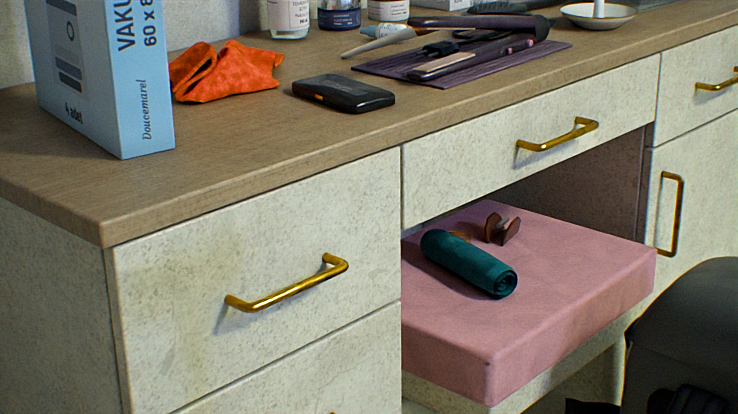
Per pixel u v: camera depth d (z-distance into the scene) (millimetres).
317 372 1110
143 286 910
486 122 1217
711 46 1590
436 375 1303
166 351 948
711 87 1566
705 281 1247
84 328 952
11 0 1236
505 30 1439
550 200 1698
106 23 948
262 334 1034
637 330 1272
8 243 1017
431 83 1225
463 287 1404
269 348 1046
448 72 1249
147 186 933
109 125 1001
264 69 1257
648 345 1258
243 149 1024
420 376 1325
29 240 981
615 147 1581
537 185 1708
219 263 968
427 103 1162
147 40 977
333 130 1076
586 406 1336
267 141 1046
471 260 1389
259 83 1211
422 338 1301
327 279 1028
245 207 974
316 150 1020
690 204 1679
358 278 1119
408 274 1444
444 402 1320
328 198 1053
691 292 1232
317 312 1085
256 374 1043
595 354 1455
